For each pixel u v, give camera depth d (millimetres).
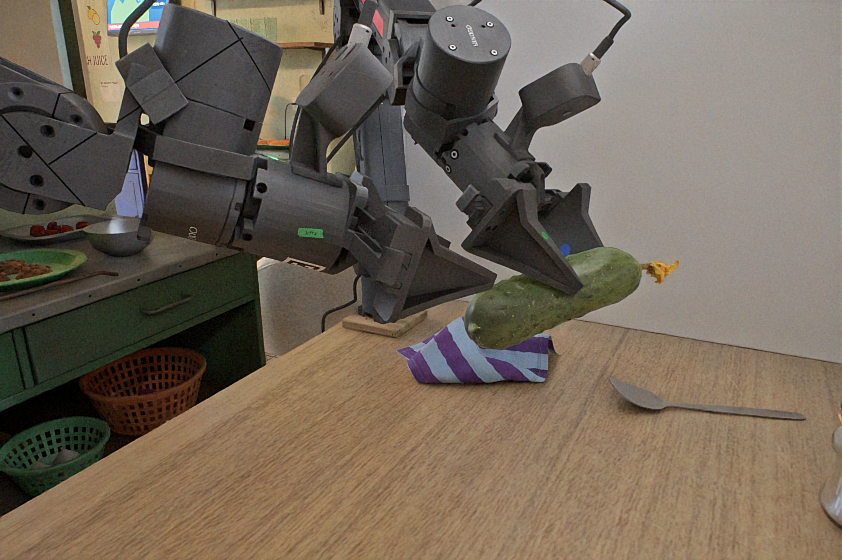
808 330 711
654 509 467
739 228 715
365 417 596
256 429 576
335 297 2224
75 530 447
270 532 445
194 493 487
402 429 576
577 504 473
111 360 1263
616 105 740
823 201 670
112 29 3963
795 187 678
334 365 706
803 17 634
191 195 318
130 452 541
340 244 355
